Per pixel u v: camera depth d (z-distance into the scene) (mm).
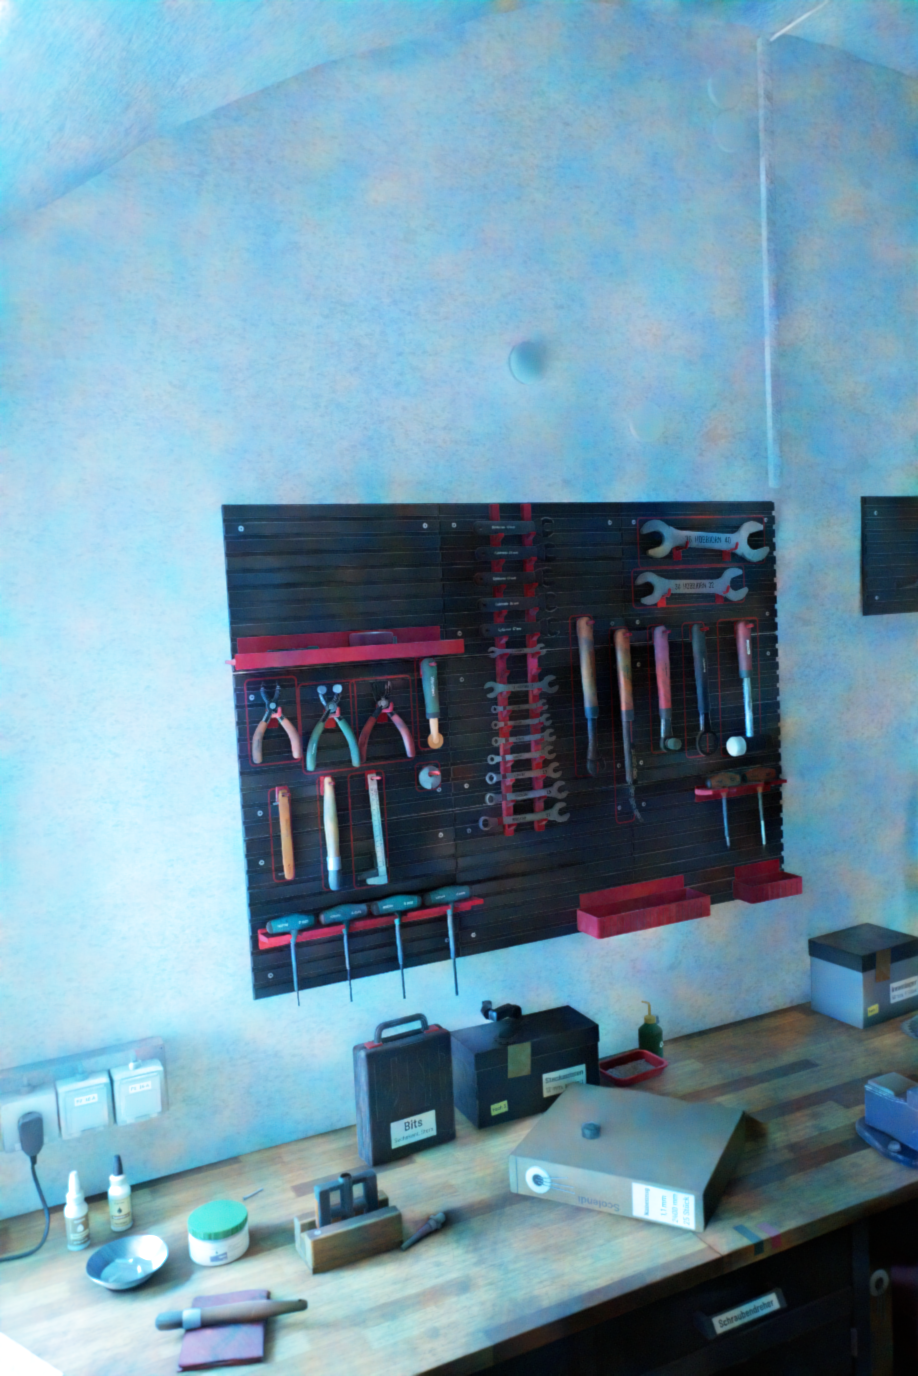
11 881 1853
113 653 1908
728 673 2473
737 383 2481
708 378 2446
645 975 2447
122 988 1943
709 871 2475
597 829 2336
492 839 2225
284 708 2019
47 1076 1859
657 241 2369
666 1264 1639
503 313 2213
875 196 2640
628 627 2348
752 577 2490
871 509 2641
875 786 2732
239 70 1812
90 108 1552
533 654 2219
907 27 2460
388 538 2095
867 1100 1986
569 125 2260
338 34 1919
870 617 2697
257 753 1983
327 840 2041
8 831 1847
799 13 2409
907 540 2700
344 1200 1704
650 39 2337
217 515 1978
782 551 2562
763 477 2527
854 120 2599
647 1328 1637
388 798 2119
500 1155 1980
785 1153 1940
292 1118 2095
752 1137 2001
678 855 2434
